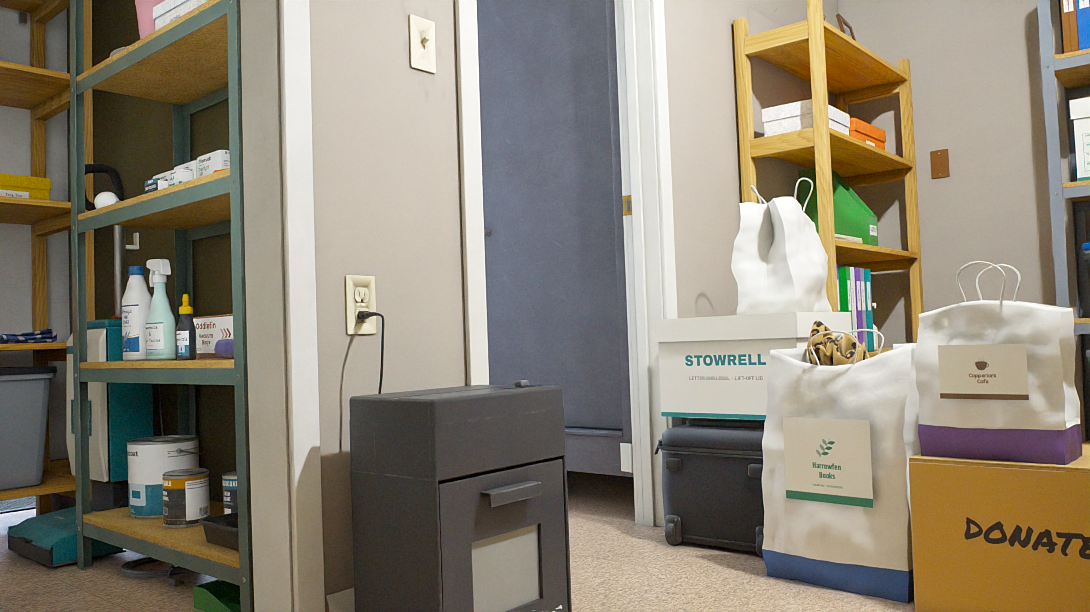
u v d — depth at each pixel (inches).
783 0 128.03
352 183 65.64
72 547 88.41
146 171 106.08
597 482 128.51
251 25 63.26
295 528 59.70
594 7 107.38
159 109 103.91
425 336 70.49
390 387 67.43
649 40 99.02
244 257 66.56
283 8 61.08
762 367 84.14
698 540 87.37
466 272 73.77
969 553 62.35
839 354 73.79
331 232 63.93
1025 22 126.20
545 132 112.57
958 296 132.33
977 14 130.57
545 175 112.53
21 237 117.69
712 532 86.14
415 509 55.87
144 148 106.50
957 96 132.49
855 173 135.91
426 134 71.72
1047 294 124.28
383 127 68.24
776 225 88.30
